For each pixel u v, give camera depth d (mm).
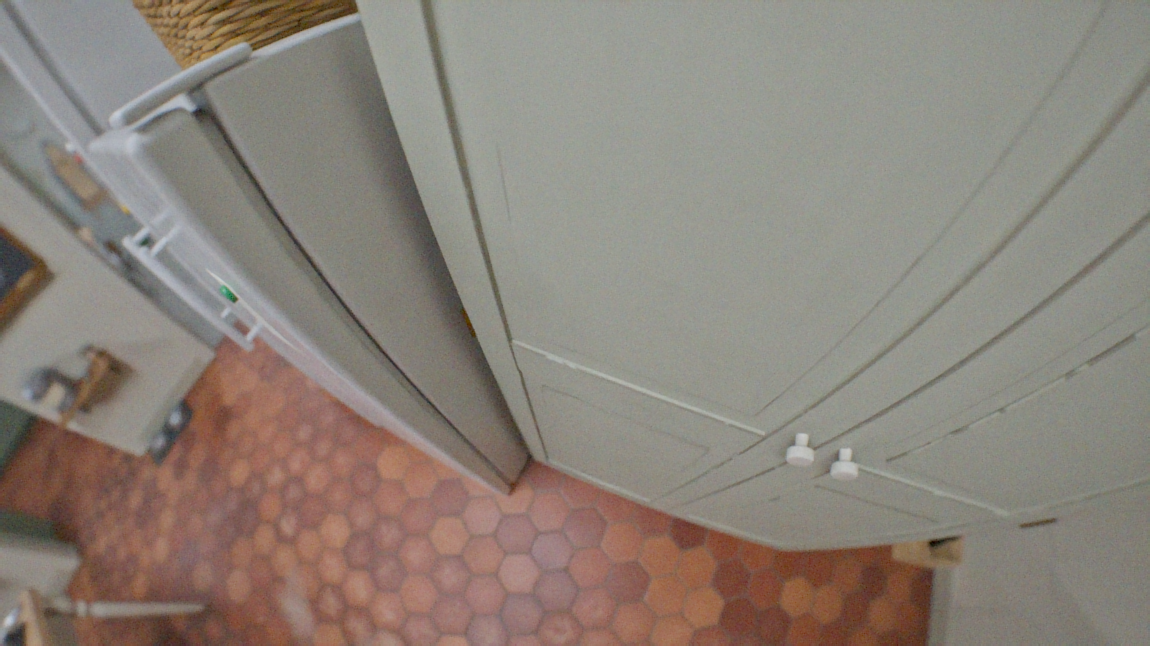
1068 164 72
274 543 1118
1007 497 267
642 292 314
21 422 1120
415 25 179
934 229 143
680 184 213
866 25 95
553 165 243
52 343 751
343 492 1284
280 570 1054
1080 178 69
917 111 108
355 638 939
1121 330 87
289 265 248
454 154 267
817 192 171
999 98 79
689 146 189
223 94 144
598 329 395
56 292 742
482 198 309
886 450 334
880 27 92
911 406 251
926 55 88
